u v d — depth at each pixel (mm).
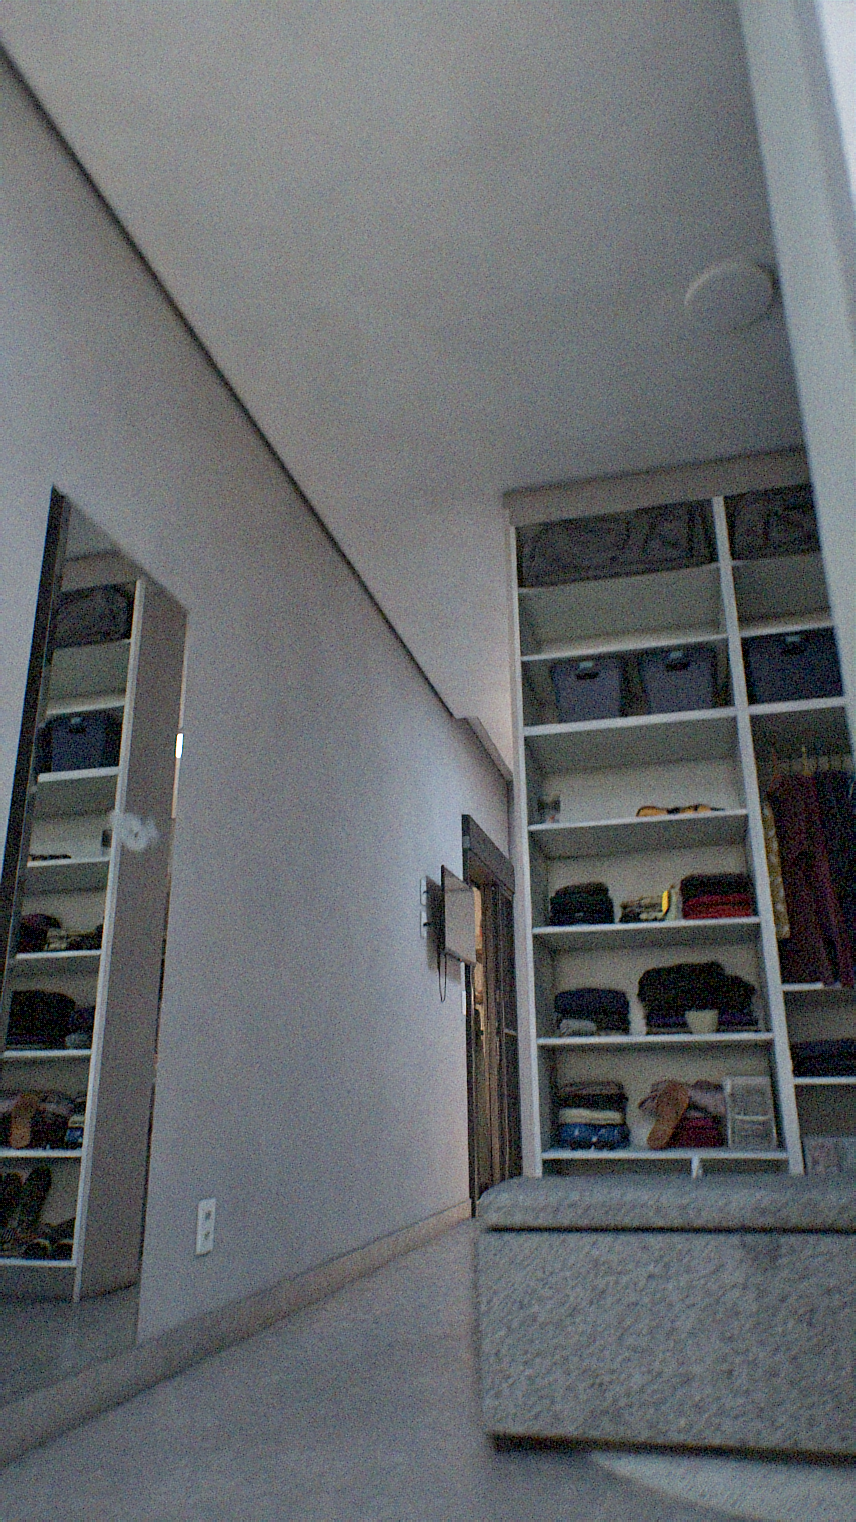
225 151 2398
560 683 3510
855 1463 1712
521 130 2354
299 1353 2534
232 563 3121
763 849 3127
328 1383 2265
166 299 2845
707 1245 1811
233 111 2301
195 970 2653
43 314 2246
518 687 3503
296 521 3714
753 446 3515
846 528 1239
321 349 3036
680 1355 1768
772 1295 1762
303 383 3179
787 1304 1752
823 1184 1859
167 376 2807
